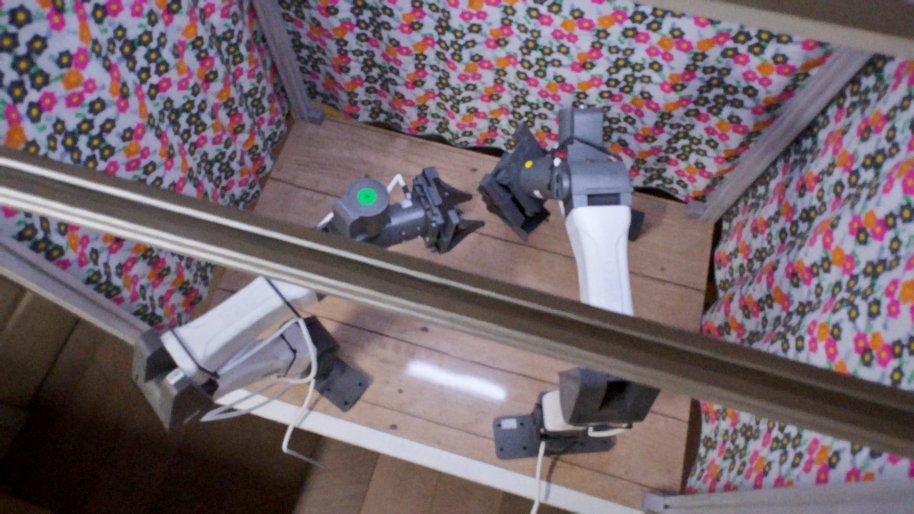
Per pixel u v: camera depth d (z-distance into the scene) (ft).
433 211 2.734
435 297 1.170
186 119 3.199
